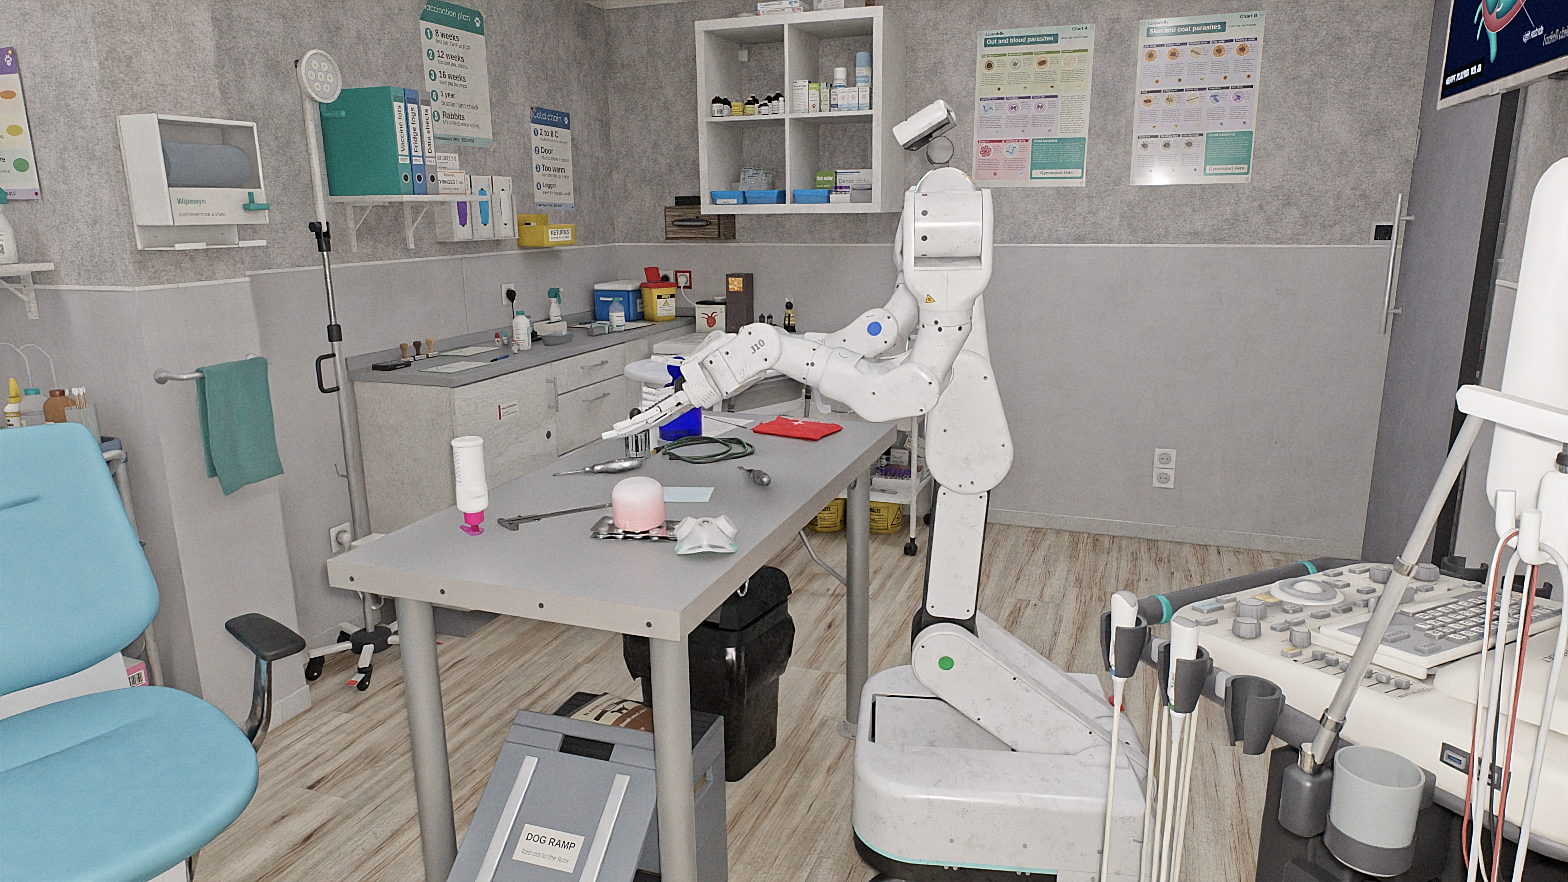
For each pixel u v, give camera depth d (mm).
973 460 1735
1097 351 4046
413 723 1712
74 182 2248
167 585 2441
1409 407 3299
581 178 4404
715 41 4052
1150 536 4132
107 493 1706
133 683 2410
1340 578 1336
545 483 2026
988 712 1857
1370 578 1314
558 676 2985
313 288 3024
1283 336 3790
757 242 4469
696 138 4461
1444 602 1153
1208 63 3678
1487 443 2008
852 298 4365
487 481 3239
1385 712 947
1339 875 1088
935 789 1748
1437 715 925
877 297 4324
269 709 1734
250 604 2605
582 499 1911
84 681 1761
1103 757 1807
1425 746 915
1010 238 4073
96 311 2311
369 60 3180
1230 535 4017
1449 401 2879
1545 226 817
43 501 1669
